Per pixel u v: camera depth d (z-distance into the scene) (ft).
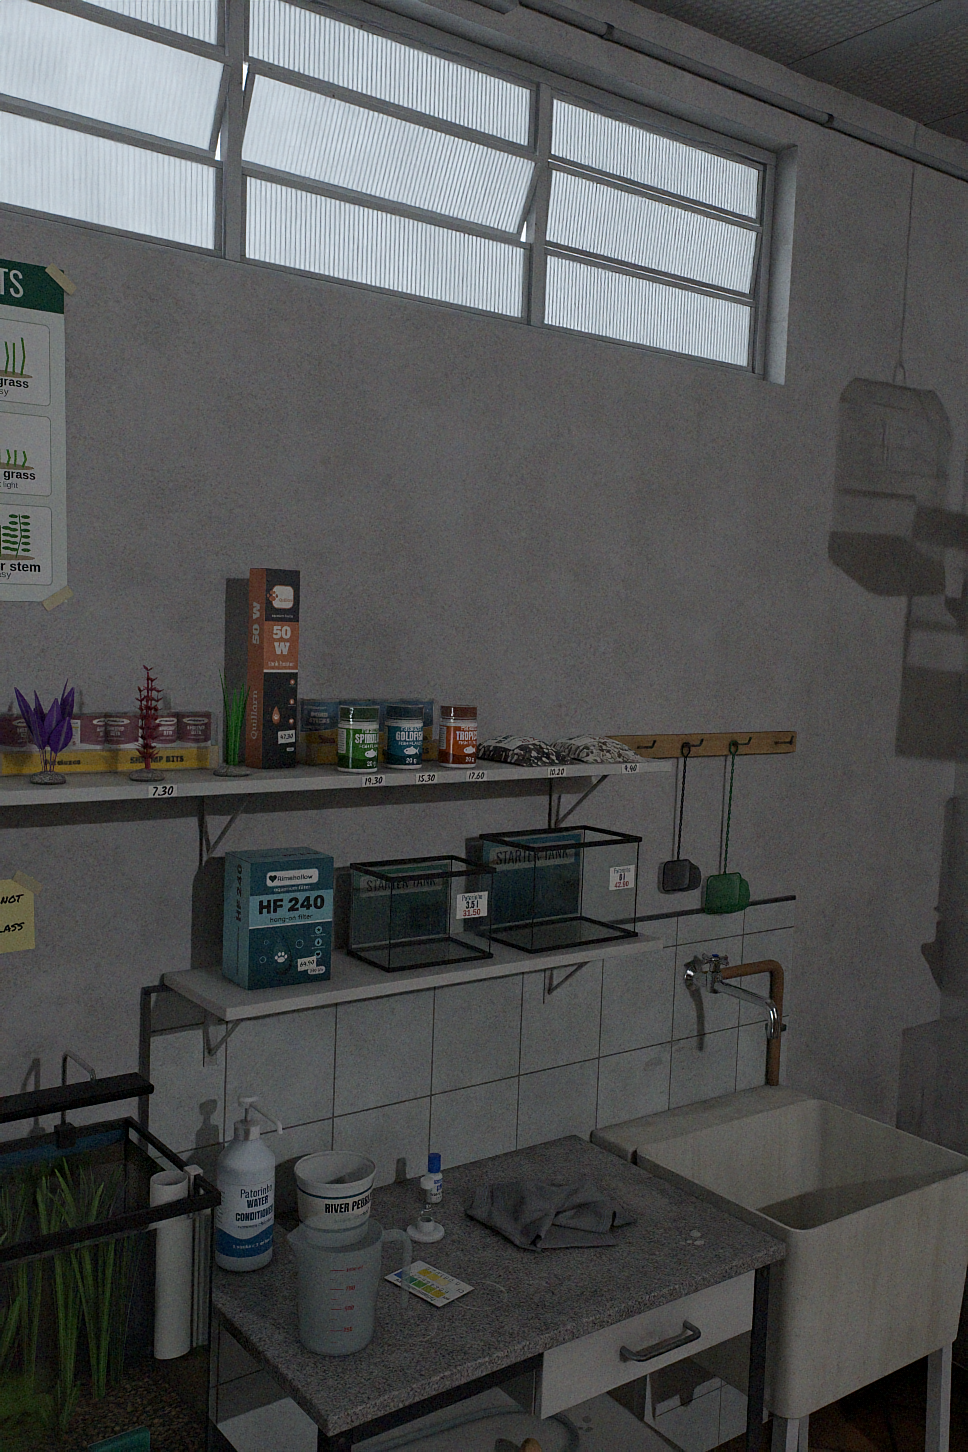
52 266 5.933
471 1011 7.723
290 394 6.702
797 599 9.182
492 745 7.214
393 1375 5.573
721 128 8.536
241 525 6.600
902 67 8.616
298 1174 6.840
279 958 6.332
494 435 7.493
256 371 6.579
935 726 10.285
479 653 7.562
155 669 6.393
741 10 7.906
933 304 9.804
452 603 7.418
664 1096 8.770
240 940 6.322
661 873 8.608
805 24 8.060
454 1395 5.725
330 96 6.837
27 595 5.990
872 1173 8.708
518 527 7.654
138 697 6.353
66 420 6.035
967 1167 8.157
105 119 6.328
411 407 7.143
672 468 8.353
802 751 9.355
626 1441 7.529
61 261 5.964
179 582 6.429
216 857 6.674
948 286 9.892
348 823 7.129
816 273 9.004
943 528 10.123
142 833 6.425
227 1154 6.406
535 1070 8.063
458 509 7.387
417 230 7.331
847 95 9.032
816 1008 9.697
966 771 10.409
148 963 6.503
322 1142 7.179
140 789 5.623
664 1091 8.766
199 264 6.354
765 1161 8.811
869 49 8.349
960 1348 10.570
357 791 7.146
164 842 6.498
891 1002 10.246
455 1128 7.726
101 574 6.193
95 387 6.102
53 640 6.084
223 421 6.495
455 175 7.445
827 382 9.171
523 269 7.786
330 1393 5.430
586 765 7.147
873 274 9.363
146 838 6.440
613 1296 6.294
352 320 6.880
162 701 6.428
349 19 6.957
